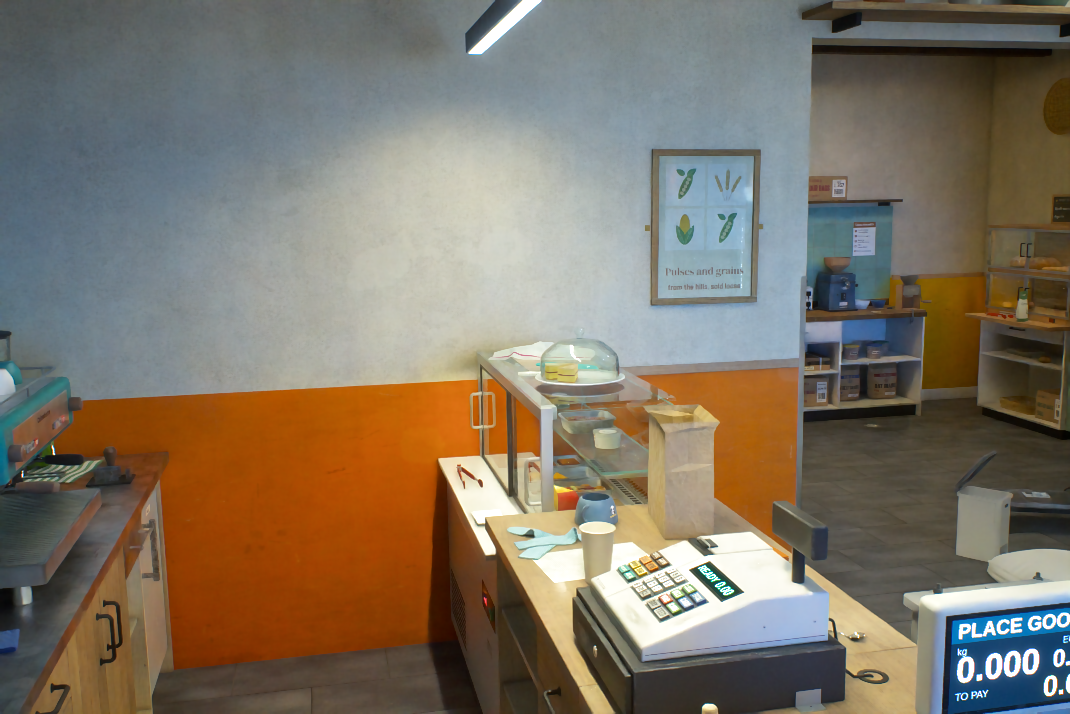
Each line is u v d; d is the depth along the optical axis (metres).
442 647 4.266
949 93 8.795
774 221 4.360
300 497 4.108
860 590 4.804
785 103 4.292
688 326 4.349
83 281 3.816
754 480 4.521
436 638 4.318
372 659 4.165
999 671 1.228
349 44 3.891
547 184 4.131
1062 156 8.102
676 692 1.811
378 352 4.087
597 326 4.264
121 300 3.854
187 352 3.933
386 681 3.972
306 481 4.103
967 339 9.187
